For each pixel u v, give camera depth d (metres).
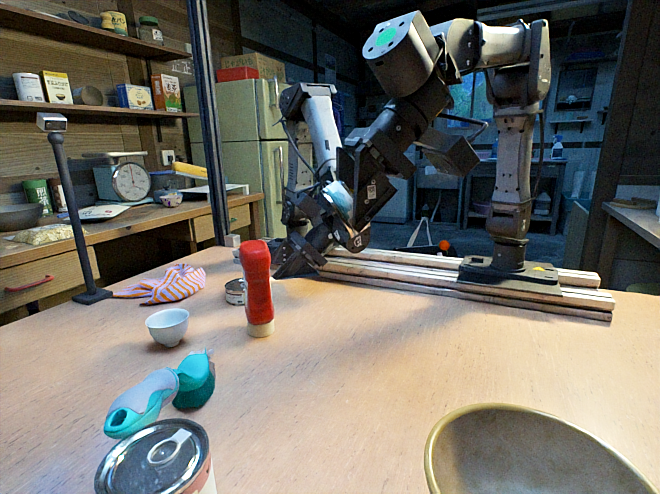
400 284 0.809
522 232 0.713
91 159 1.724
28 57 1.458
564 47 3.768
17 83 1.359
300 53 3.370
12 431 0.438
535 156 4.145
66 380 0.531
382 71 0.397
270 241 1.034
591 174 3.747
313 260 0.814
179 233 1.597
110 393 0.500
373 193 0.436
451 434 0.344
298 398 0.478
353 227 0.443
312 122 0.767
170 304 0.775
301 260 0.760
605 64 3.665
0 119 1.395
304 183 0.909
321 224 0.785
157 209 1.556
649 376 0.499
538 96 0.597
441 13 4.162
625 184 1.814
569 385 0.486
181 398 0.469
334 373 0.527
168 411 0.462
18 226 1.213
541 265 0.803
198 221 1.572
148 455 0.265
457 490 0.326
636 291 1.642
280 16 3.021
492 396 0.470
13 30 1.406
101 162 1.769
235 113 1.994
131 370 0.550
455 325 0.650
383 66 0.390
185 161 2.245
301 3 3.401
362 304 0.745
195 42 1.037
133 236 1.969
